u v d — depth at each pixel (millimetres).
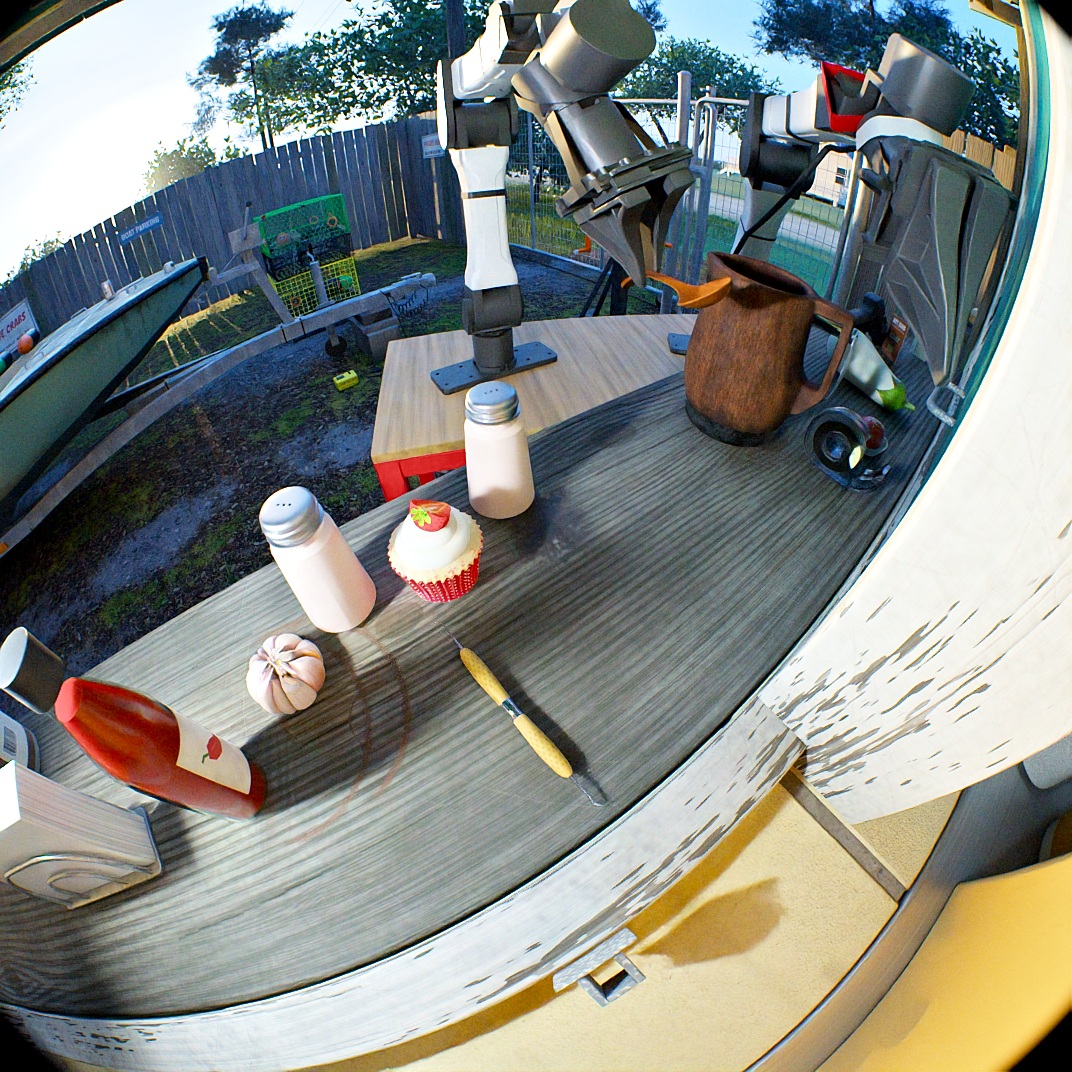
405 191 4659
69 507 1812
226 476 1876
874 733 160
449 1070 106
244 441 2066
